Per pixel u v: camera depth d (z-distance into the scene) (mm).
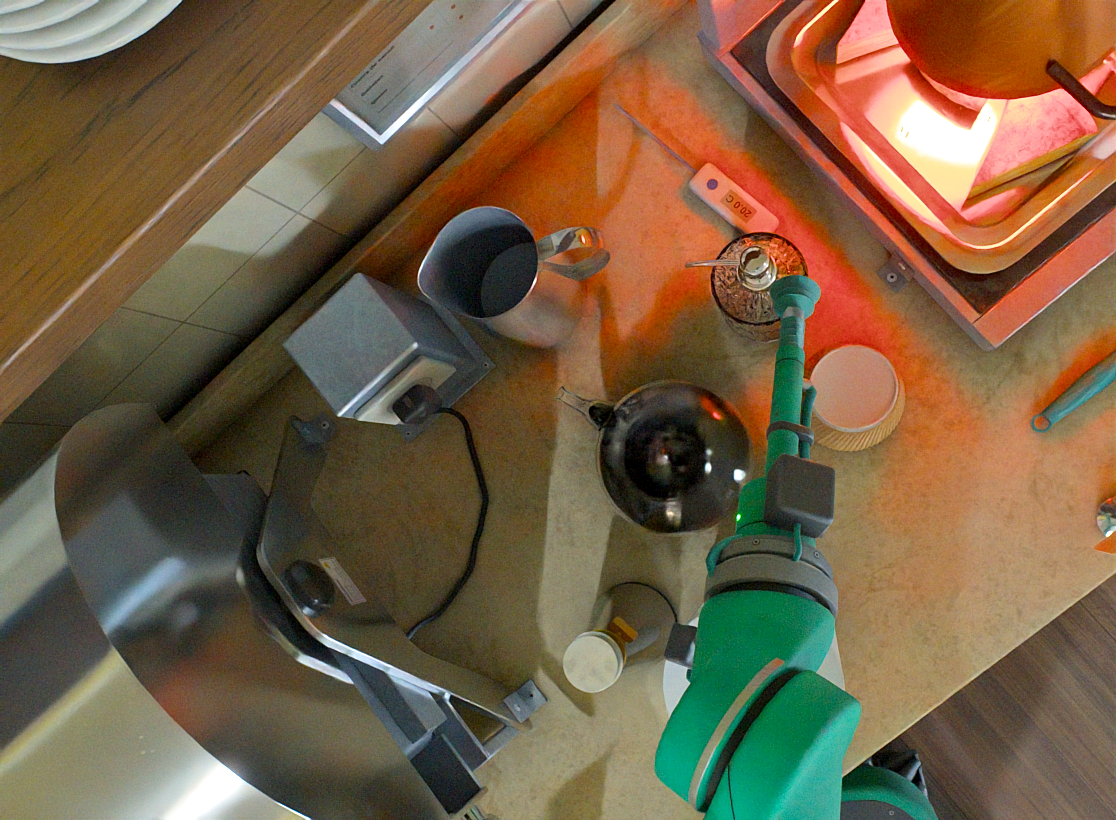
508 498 1006
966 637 898
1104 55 671
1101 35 653
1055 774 1673
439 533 1022
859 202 882
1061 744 1674
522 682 994
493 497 1010
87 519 660
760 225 941
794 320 632
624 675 970
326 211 917
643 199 987
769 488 528
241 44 372
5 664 616
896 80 877
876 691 914
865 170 862
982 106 830
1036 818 1677
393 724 818
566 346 999
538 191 1013
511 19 837
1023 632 887
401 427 1033
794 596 493
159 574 682
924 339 918
